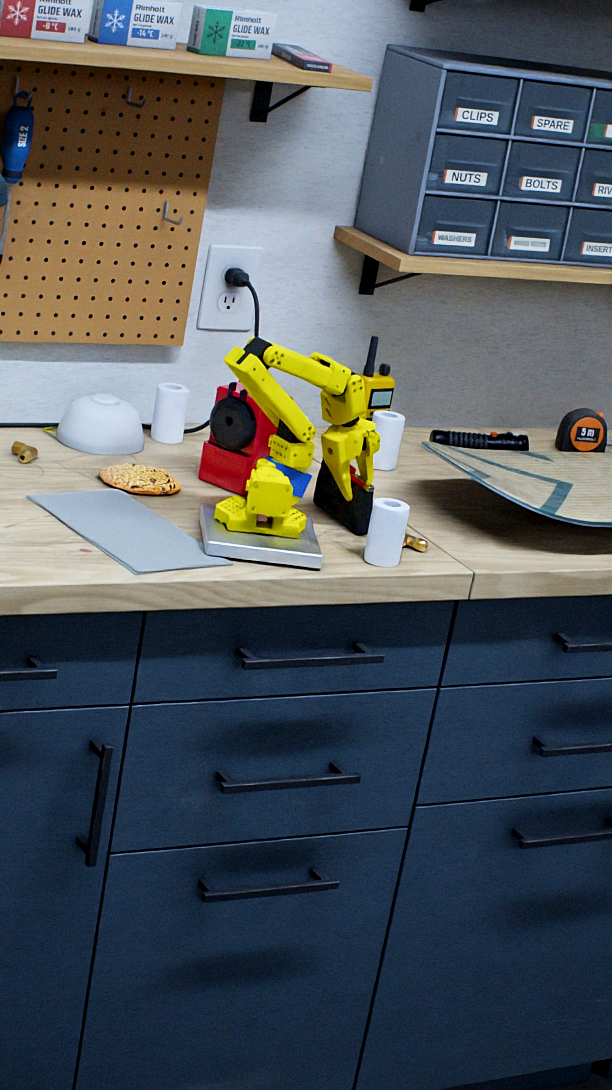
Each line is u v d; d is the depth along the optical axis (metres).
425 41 3.096
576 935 3.107
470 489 3.069
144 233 2.978
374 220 3.092
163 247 2.999
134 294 3.005
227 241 3.069
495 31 3.144
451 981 3.024
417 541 2.776
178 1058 2.845
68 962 2.703
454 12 3.100
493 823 2.948
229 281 3.074
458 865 2.947
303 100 3.042
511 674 2.865
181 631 2.600
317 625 2.689
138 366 3.077
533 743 2.924
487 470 2.951
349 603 2.668
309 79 2.841
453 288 3.276
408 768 2.842
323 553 2.713
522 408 3.418
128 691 2.596
